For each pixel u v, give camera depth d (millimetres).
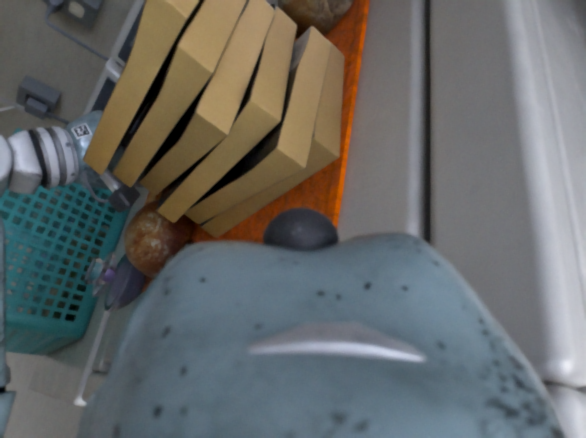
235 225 382
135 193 392
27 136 369
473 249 177
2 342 320
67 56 1045
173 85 255
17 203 757
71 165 393
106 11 903
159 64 250
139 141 313
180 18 225
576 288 154
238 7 268
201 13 246
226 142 290
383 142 257
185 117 306
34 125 1352
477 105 207
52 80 1137
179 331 50
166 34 234
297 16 368
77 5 846
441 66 241
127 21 726
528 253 156
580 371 138
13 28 985
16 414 2090
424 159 231
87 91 1158
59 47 1021
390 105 266
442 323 53
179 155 308
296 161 261
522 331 147
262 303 54
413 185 222
